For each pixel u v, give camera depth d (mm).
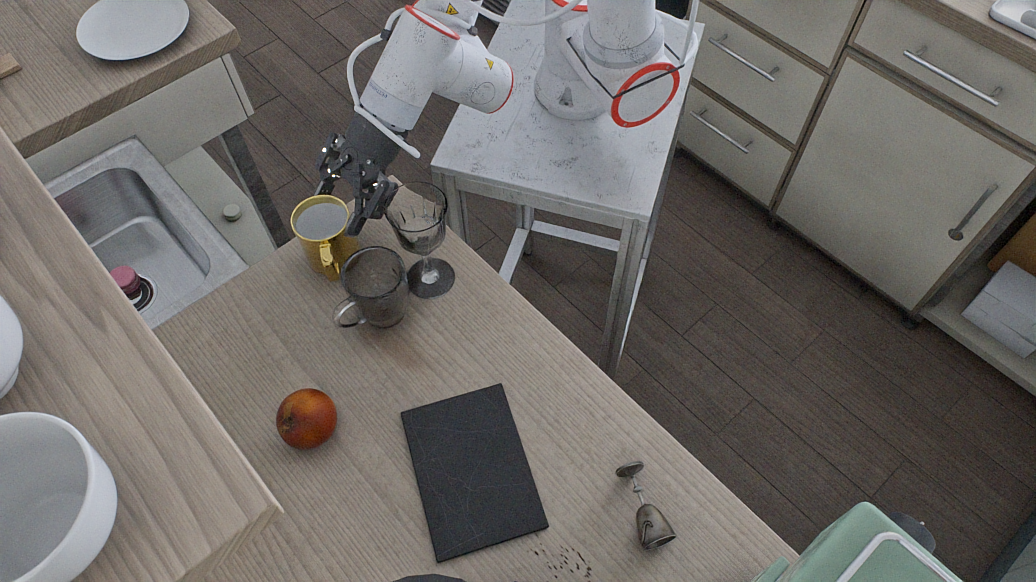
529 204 1268
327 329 1065
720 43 1868
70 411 442
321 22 2783
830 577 499
